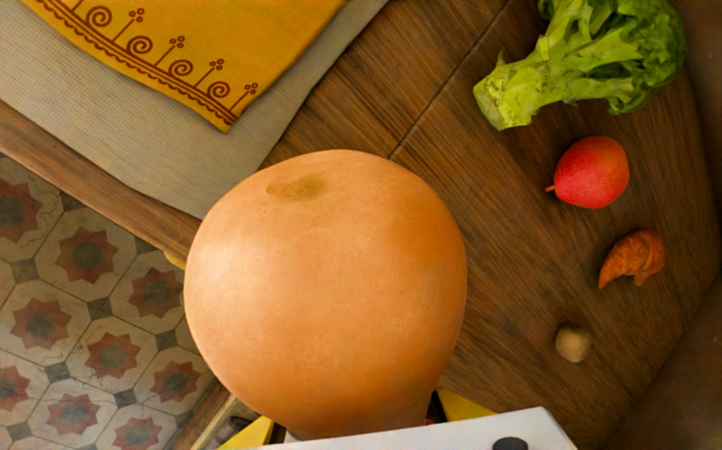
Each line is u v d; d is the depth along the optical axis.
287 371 0.096
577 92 0.400
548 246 0.590
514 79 0.395
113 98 0.279
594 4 0.359
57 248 1.060
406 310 0.097
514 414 0.094
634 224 0.701
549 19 0.445
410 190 0.110
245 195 0.110
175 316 1.283
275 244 0.097
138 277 1.192
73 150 0.282
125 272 1.169
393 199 0.106
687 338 1.046
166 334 1.285
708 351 1.004
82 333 1.155
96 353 1.192
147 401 1.318
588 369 0.787
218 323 0.098
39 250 1.038
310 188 0.112
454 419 0.127
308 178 0.115
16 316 1.051
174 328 1.293
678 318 0.970
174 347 1.311
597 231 0.645
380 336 0.096
